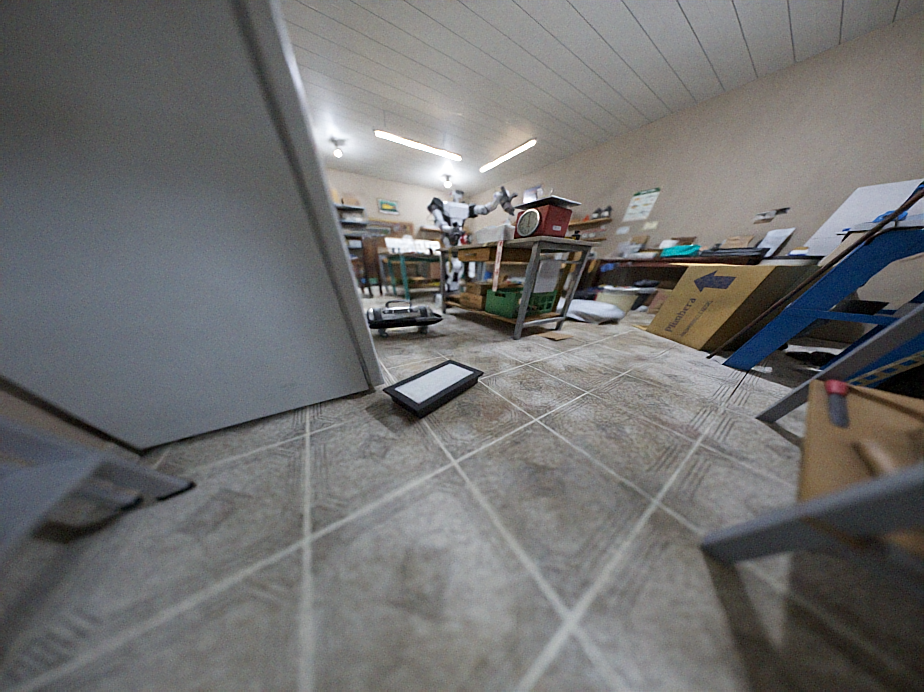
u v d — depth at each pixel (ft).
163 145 1.097
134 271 1.264
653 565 1.183
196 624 0.973
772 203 6.674
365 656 0.898
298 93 1.223
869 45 5.019
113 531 1.306
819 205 6.098
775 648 0.928
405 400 2.241
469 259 5.172
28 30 0.828
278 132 1.287
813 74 5.604
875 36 4.946
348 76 6.300
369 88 6.720
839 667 0.885
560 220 3.498
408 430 2.130
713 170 7.362
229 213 1.329
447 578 1.125
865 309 2.771
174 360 1.572
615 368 3.490
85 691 0.819
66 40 0.868
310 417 2.296
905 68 4.821
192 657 0.892
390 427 2.167
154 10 0.920
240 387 1.898
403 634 0.953
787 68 5.841
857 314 2.594
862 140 5.398
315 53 5.624
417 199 15.419
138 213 1.166
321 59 5.787
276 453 1.855
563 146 9.831
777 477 1.691
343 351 2.213
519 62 5.809
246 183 1.300
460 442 1.992
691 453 1.905
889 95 5.021
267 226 1.444
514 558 1.205
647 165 8.605
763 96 6.236
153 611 1.008
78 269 1.165
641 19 4.772
